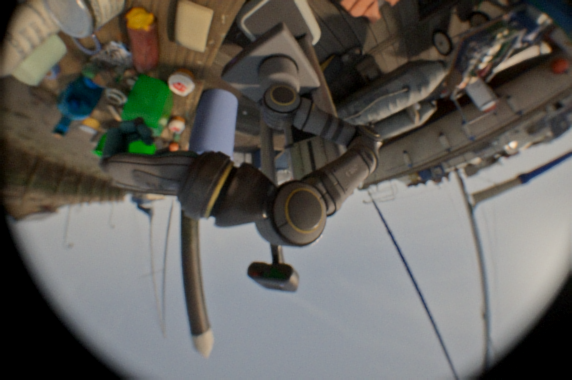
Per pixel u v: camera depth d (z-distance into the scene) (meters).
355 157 0.218
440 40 0.885
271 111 0.313
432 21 0.828
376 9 0.739
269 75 0.351
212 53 0.266
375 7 0.724
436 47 0.997
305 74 0.476
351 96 1.211
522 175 1.173
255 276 0.249
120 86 0.239
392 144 3.710
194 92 0.358
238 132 2.306
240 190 0.092
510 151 1.416
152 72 0.253
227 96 1.367
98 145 0.130
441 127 2.424
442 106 2.683
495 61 0.656
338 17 0.861
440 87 1.835
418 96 0.872
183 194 0.073
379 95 1.004
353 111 1.156
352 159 0.210
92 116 0.282
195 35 0.202
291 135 0.531
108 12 0.084
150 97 0.249
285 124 0.363
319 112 0.348
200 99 1.302
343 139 0.342
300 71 0.460
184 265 1.447
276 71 0.352
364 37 1.026
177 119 0.433
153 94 0.256
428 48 1.113
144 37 0.148
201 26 0.191
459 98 2.295
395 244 3.008
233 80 0.442
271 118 0.338
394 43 1.080
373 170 0.256
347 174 0.178
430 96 2.088
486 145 1.692
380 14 0.831
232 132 1.328
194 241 1.774
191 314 0.993
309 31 0.738
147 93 0.245
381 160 3.878
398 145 3.462
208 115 1.148
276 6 0.580
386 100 0.981
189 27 0.185
